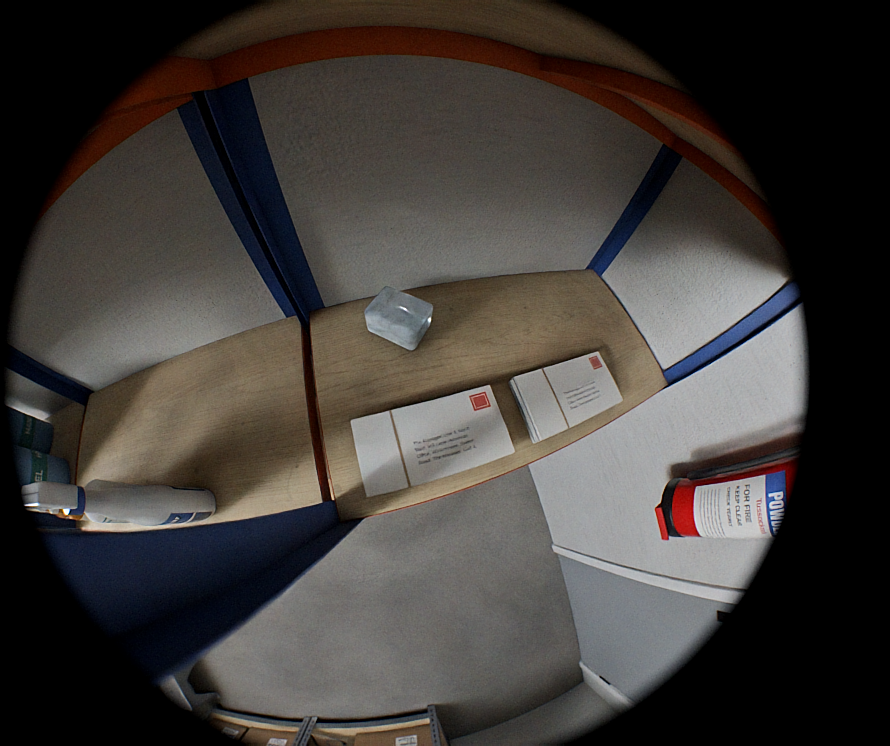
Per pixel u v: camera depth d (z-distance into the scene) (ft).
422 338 1.409
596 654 1.796
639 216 1.150
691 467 1.127
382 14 0.215
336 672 2.287
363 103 0.560
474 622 2.808
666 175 0.781
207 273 0.978
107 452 0.990
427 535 3.549
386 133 0.692
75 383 0.993
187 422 1.149
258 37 0.210
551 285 1.658
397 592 3.099
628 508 1.826
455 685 2.179
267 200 0.793
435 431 1.088
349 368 1.321
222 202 0.710
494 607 2.919
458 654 2.515
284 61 0.336
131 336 1.029
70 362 0.837
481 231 1.281
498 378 1.304
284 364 1.328
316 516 0.761
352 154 0.743
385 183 0.903
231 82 0.328
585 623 2.264
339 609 2.912
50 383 0.751
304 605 2.893
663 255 1.127
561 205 1.155
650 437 1.576
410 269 1.446
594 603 2.164
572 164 0.884
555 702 1.629
